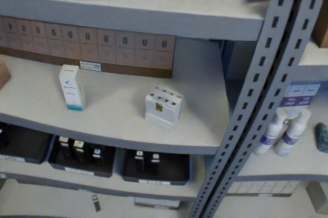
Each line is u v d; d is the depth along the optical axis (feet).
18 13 1.339
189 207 3.158
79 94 1.938
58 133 1.881
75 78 1.842
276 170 2.133
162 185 2.479
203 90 2.357
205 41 3.008
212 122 2.037
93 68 2.436
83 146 2.420
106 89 2.270
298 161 2.209
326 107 2.825
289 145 2.157
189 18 1.297
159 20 1.310
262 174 2.106
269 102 1.559
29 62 2.420
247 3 1.405
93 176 2.484
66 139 2.458
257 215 2.881
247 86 1.490
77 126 1.874
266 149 2.207
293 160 2.220
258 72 1.436
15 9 1.328
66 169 2.430
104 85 2.310
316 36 1.609
